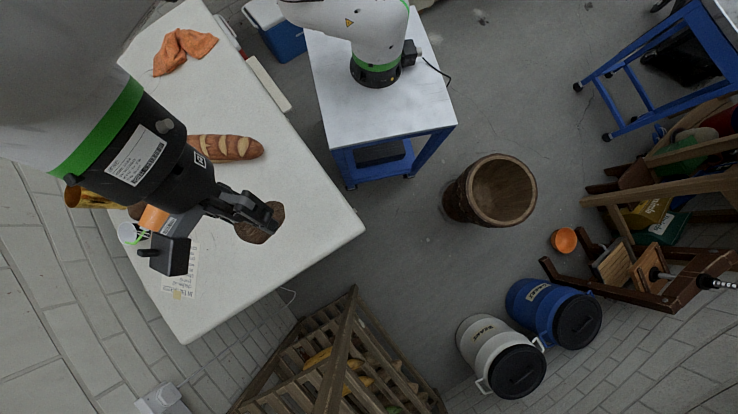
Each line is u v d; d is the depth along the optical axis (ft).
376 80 2.080
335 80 2.184
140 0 0.192
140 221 1.544
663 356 2.173
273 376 2.851
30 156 0.347
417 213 4.600
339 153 2.328
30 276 1.159
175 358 1.853
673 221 3.386
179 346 1.981
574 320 3.058
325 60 2.196
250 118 1.842
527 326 3.800
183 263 0.746
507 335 3.379
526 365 3.024
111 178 0.480
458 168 4.649
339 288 4.521
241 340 2.815
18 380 0.932
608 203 3.903
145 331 1.756
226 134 1.719
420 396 3.865
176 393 1.482
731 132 3.470
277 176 1.817
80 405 1.025
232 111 1.846
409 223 4.589
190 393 1.733
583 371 2.867
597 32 4.883
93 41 0.166
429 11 4.853
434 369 4.435
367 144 2.258
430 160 4.656
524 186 3.312
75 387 1.051
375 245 4.566
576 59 4.817
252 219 0.856
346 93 2.177
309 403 1.815
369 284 4.526
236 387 2.231
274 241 1.790
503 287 4.524
